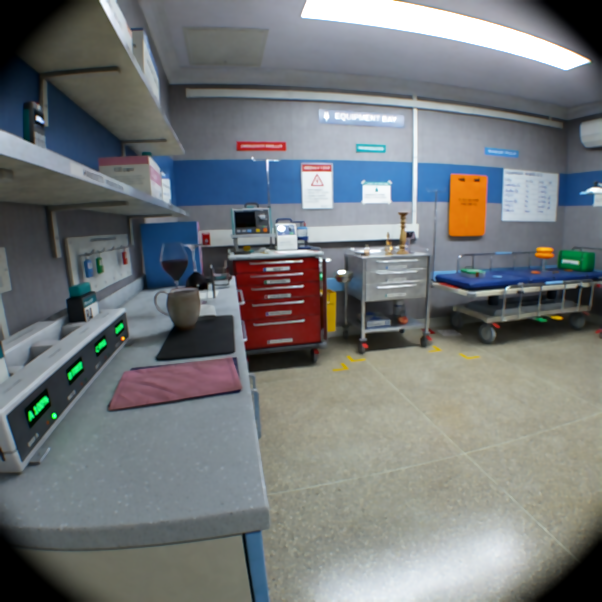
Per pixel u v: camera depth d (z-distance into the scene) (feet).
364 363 9.327
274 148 10.041
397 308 10.904
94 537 0.919
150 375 2.005
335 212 10.867
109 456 1.267
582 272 11.053
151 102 3.214
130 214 4.435
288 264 8.534
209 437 1.406
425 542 3.802
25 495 1.014
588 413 6.161
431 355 9.722
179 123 9.341
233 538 1.021
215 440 1.385
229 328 2.926
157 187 3.907
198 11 6.240
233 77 9.308
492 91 10.706
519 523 3.892
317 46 8.030
